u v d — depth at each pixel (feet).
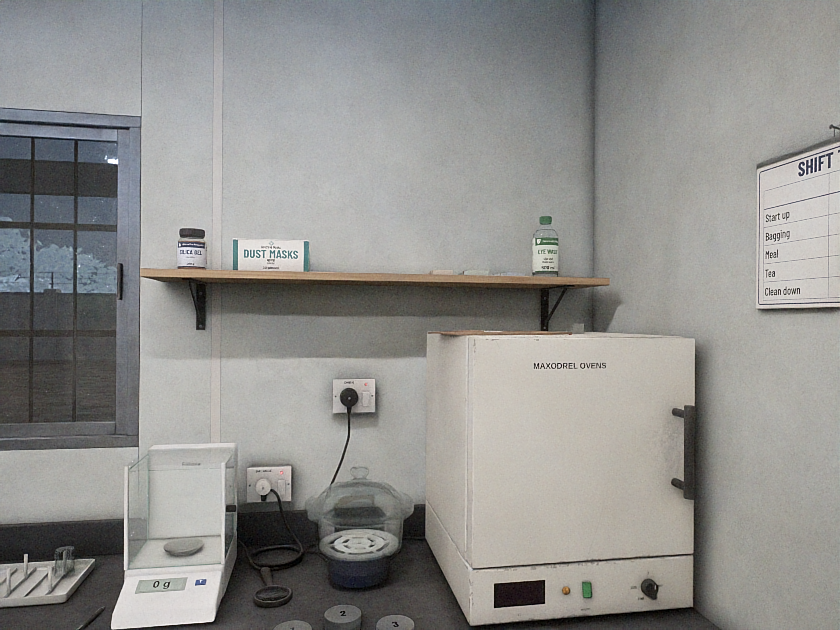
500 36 5.910
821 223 3.294
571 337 4.199
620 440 4.113
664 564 4.179
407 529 5.664
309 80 5.585
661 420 4.167
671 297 4.741
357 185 5.664
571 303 6.042
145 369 5.335
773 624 3.668
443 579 4.767
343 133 5.641
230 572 4.682
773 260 3.635
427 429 5.432
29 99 5.168
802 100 3.480
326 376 5.614
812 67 3.412
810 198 3.368
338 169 5.633
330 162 5.620
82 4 5.242
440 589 4.591
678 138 4.665
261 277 4.797
